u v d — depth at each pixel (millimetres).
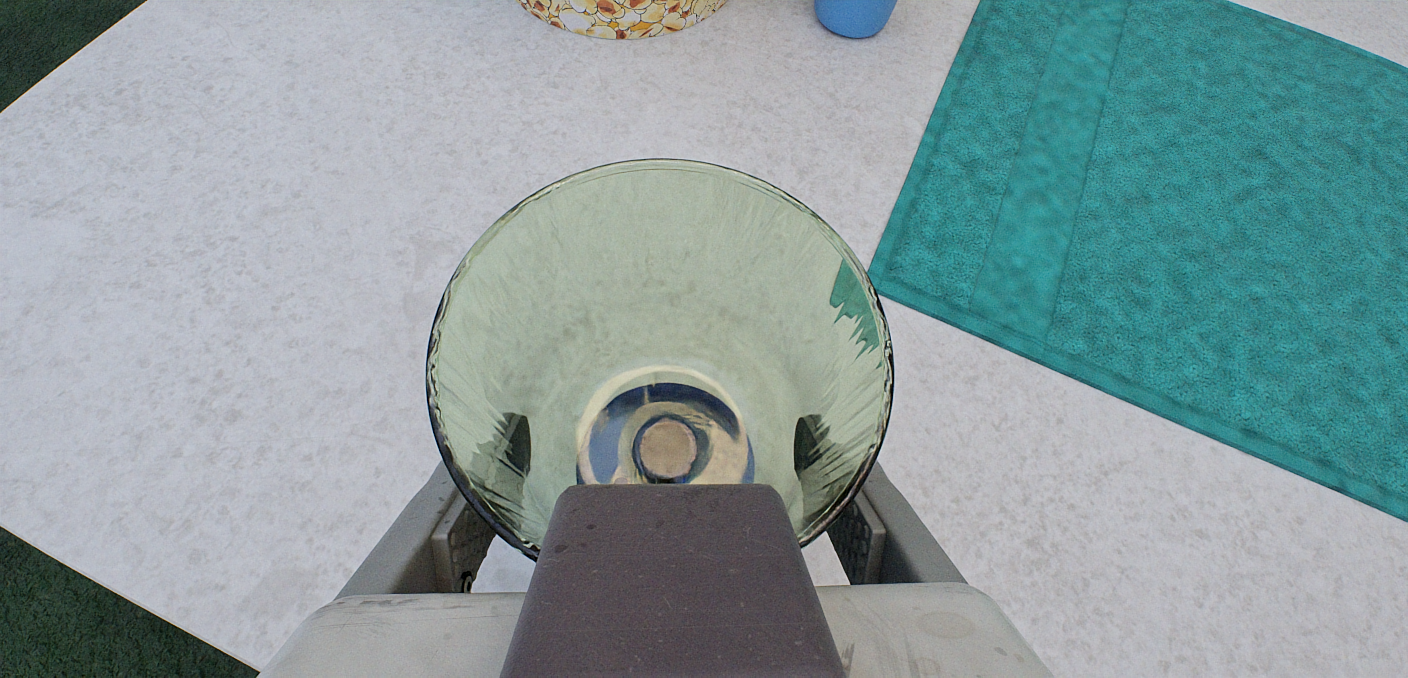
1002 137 328
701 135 318
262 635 207
